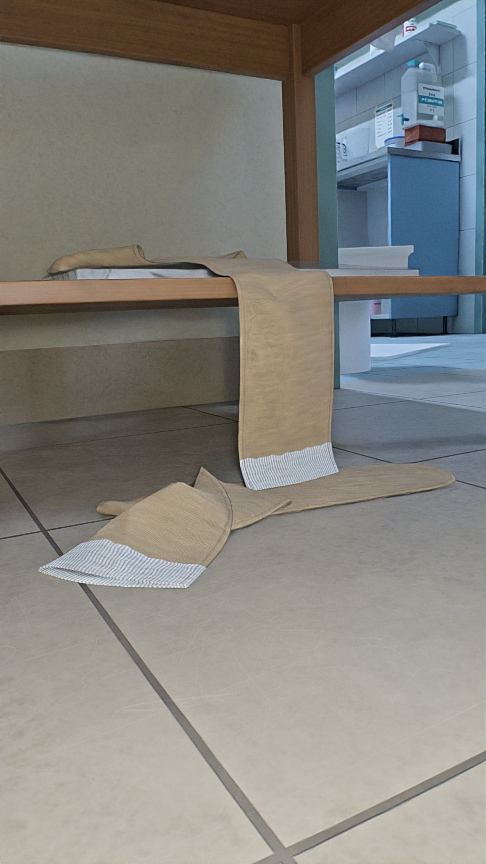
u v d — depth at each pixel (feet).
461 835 0.530
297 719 0.699
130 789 0.602
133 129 2.948
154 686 0.774
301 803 0.576
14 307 1.481
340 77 11.423
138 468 1.919
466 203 10.070
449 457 1.896
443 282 1.839
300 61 2.899
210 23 2.716
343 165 10.248
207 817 0.564
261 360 1.554
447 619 0.911
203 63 2.728
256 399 1.579
